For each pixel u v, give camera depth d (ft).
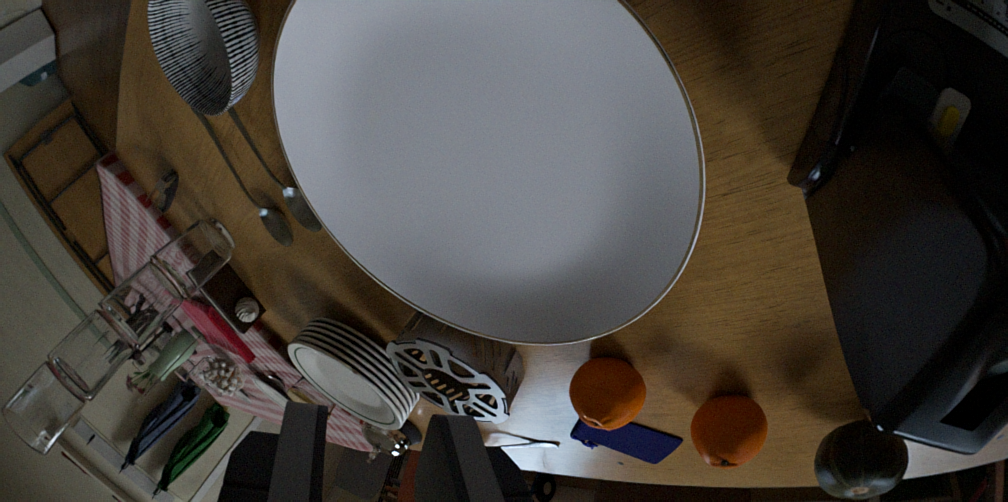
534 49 0.584
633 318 0.775
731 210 0.641
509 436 1.657
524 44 0.585
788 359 0.779
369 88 0.764
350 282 1.360
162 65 0.815
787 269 0.655
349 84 0.774
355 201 0.993
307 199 0.987
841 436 0.716
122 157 1.684
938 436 0.194
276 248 1.454
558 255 0.843
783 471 1.046
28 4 5.106
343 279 1.369
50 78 7.045
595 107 0.604
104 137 7.800
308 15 0.646
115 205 2.151
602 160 0.661
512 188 0.784
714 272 0.734
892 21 0.287
